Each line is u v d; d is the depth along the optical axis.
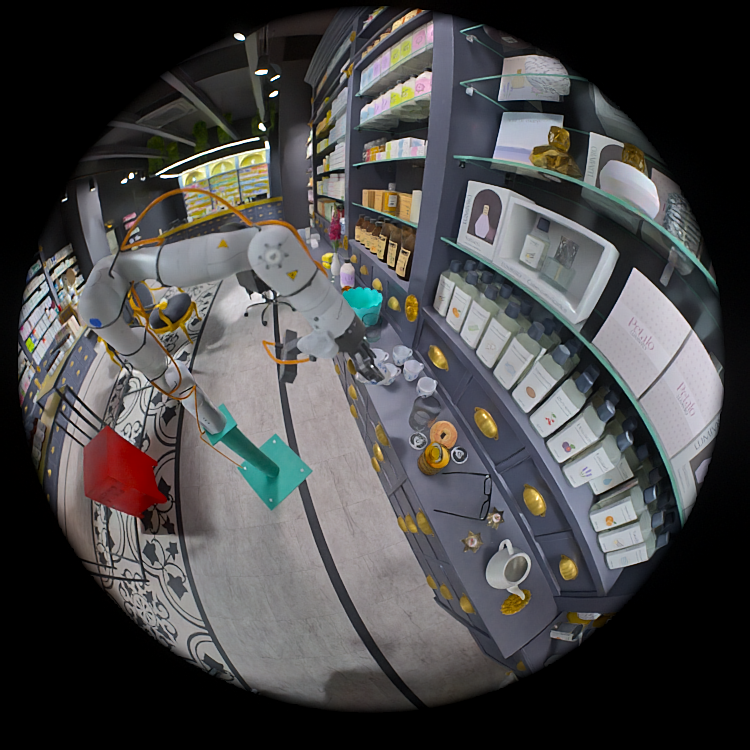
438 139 0.348
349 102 0.603
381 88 0.472
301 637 0.425
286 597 0.628
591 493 0.263
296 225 3.166
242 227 1.402
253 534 0.884
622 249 0.224
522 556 0.322
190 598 0.388
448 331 0.639
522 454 0.417
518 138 0.257
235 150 4.116
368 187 1.051
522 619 0.170
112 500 0.428
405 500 0.746
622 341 0.184
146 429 1.186
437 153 0.380
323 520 1.017
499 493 0.497
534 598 0.216
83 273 1.192
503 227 0.359
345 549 0.901
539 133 0.197
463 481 0.535
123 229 2.337
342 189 1.267
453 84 0.187
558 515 0.293
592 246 0.243
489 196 0.361
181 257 0.183
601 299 0.338
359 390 1.035
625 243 0.208
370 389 0.760
